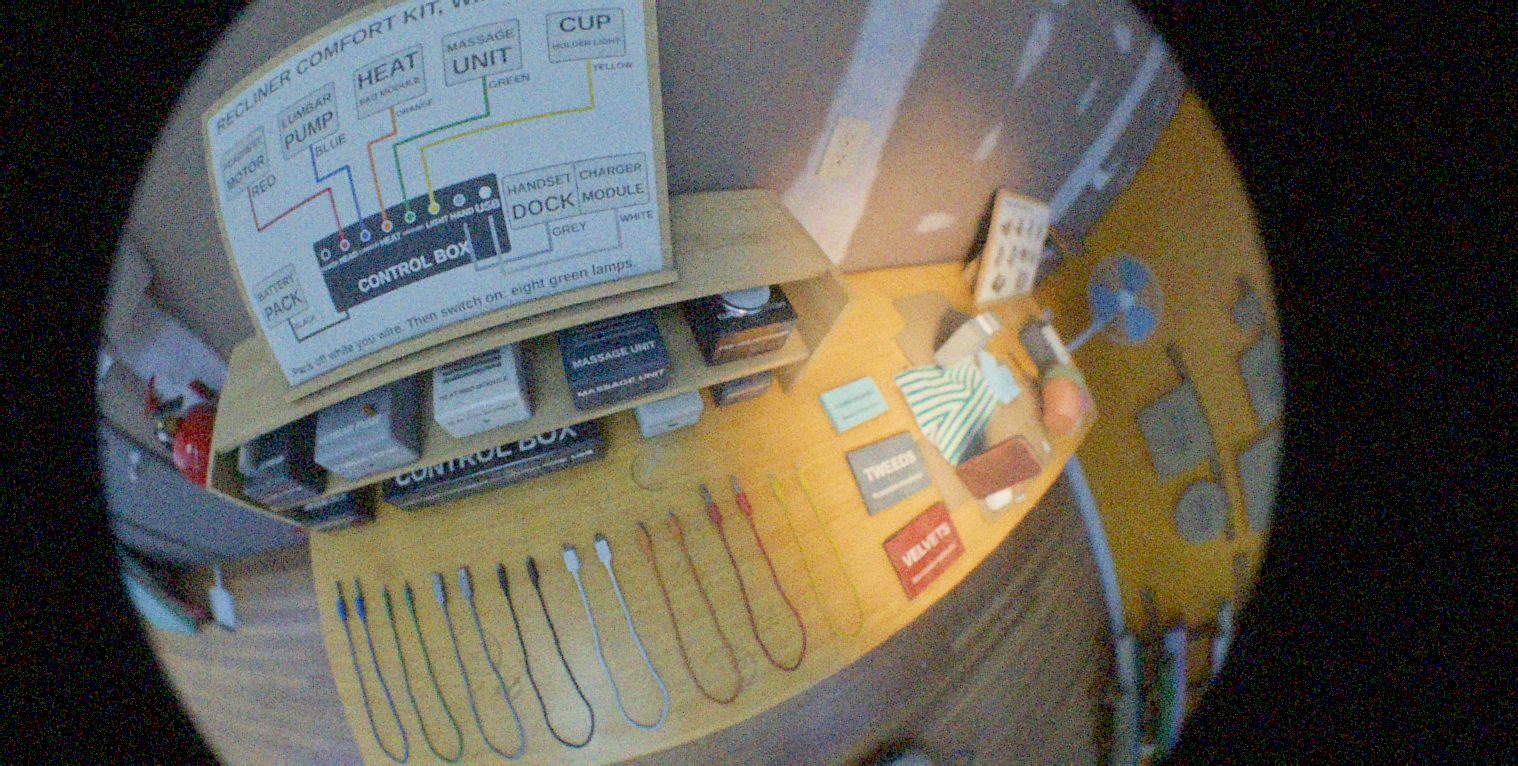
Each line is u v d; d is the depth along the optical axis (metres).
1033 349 0.744
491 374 0.357
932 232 0.754
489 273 0.286
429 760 0.264
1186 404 0.684
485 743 0.302
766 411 0.579
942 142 0.490
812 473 0.540
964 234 0.805
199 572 0.603
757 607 0.443
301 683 0.641
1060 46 0.241
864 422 0.592
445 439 0.377
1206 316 0.502
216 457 0.195
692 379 0.452
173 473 0.280
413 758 0.257
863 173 0.531
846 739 0.912
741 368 0.468
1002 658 1.049
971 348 0.589
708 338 0.427
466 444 0.378
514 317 0.308
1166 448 0.823
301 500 0.293
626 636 0.408
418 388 0.400
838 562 0.480
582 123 0.243
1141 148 0.509
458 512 0.447
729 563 0.467
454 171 0.224
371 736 0.252
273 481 0.239
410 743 0.269
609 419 0.542
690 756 0.867
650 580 0.446
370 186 0.196
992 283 0.775
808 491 0.519
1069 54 0.251
